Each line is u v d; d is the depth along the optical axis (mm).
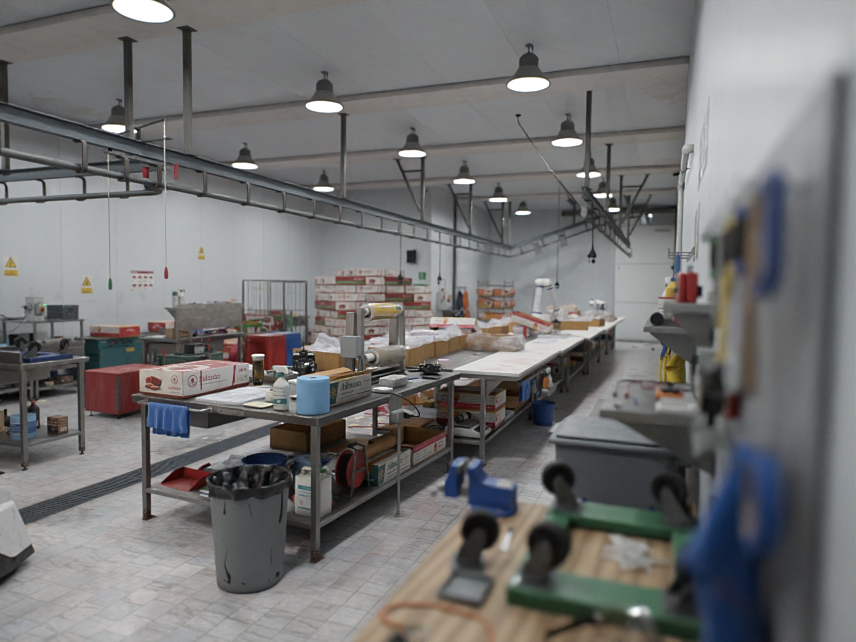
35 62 6889
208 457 5584
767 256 666
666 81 7026
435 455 4945
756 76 1227
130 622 2857
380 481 4168
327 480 3622
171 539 3788
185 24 5638
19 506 4312
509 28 5830
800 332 680
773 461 672
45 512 4207
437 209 15477
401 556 3589
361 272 11618
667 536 1652
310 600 3076
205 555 3571
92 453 5668
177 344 7753
